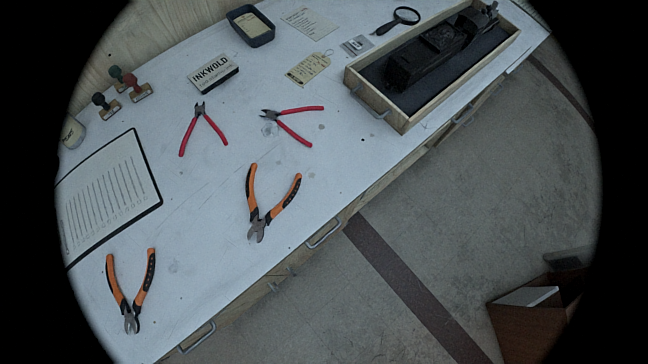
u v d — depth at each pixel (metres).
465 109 1.119
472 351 1.181
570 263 1.180
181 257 0.429
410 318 1.233
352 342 1.184
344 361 1.152
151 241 0.435
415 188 1.482
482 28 0.554
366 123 0.544
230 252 0.438
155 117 0.528
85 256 0.414
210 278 0.420
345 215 0.852
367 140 0.529
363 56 0.541
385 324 1.219
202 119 0.530
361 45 0.626
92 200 0.450
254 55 0.601
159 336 0.381
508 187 1.516
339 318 1.221
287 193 0.470
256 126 0.529
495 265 1.342
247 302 0.852
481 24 0.536
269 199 0.475
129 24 0.477
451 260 1.344
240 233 0.450
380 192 1.463
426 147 1.459
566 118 1.772
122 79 0.482
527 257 1.364
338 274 1.294
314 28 0.642
